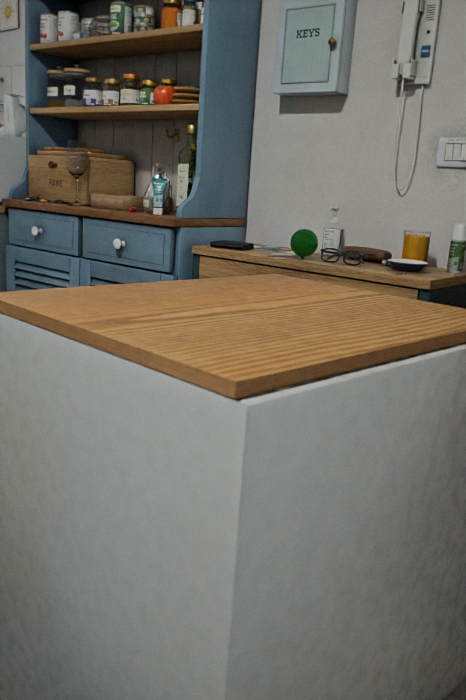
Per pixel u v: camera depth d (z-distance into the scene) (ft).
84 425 3.165
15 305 3.484
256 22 7.221
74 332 3.124
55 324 3.232
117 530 3.081
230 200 7.485
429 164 6.356
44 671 3.784
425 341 3.368
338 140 6.918
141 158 8.629
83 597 3.375
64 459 3.334
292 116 7.221
